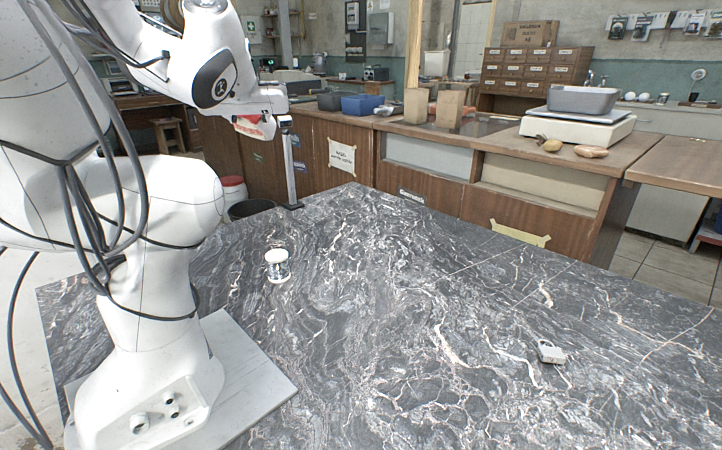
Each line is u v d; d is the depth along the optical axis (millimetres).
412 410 545
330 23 4547
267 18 5361
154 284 429
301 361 633
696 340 666
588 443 497
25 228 361
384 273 875
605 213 1082
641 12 2397
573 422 525
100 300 437
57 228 368
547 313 738
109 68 4263
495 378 596
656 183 949
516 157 1206
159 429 503
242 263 924
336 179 2030
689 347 651
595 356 635
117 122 228
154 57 555
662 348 650
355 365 624
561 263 906
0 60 235
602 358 631
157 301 444
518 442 499
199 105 592
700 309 743
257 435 513
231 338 673
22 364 1054
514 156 1208
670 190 2294
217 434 506
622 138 1314
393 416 537
